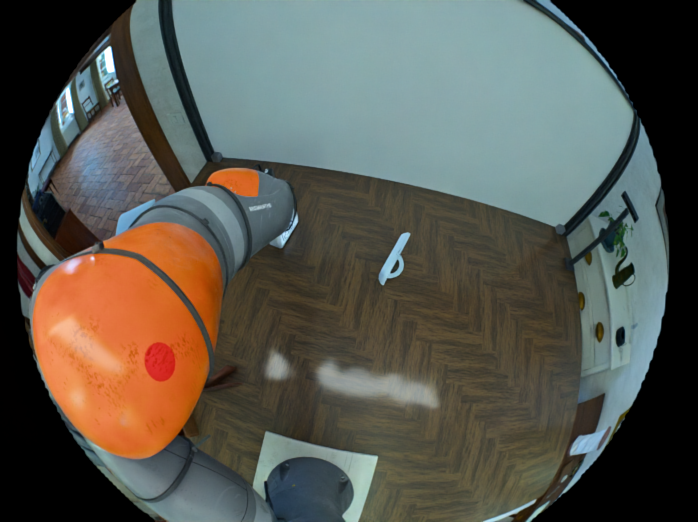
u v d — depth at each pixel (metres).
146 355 0.079
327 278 0.795
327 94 0.725
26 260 0.283
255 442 0.547
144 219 0.157
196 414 0.566
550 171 0.715
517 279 0.806
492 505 0.395
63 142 2.745
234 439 0.544
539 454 0.473
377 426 0.585
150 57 0.674
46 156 2.146
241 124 0.888
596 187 0.653
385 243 0.863
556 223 0.920
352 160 0.962
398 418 0.596
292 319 0.729
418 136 0.794
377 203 0.947
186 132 1.134
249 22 0.504
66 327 0.050
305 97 0.748
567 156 0.626
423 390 0.634
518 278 0.808
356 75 0.647
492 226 0.918
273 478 0.448
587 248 0.714
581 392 0.804
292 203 0.445
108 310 0.071
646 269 0.485
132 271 0.092
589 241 0.852
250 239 0.308
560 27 0.220
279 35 0.550
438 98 0.649
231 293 0.759
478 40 0.440
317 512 0.267
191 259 0.147
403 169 0.942
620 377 0.497
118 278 0.083
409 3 0.404
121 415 0.059
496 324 0.726
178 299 0.112
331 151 0.943
